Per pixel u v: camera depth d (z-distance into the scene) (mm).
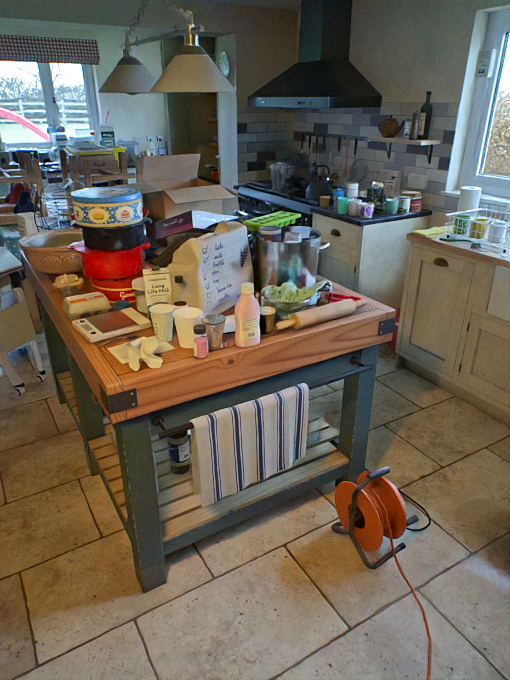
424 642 1680
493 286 2540
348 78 3683
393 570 1930
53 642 1686
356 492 1883
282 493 2041
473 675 1588
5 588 1870
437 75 3246
